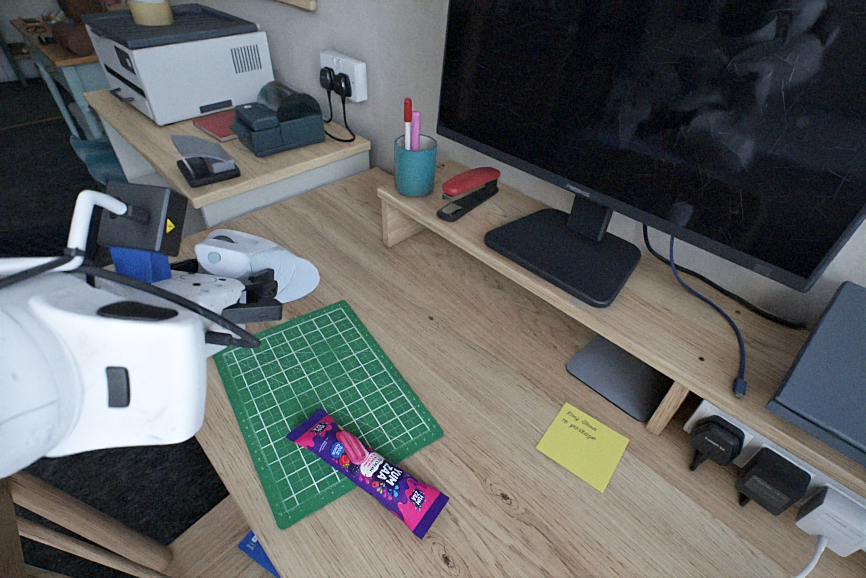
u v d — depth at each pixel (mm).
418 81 945
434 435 574
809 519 446
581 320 587
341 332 703
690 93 461
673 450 573
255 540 732
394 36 940
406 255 864
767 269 472
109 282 252
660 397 629
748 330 566
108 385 206
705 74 446
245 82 1225
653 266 660
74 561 1108
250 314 329
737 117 441
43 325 195
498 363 671
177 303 247
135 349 207
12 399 177
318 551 472
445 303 766
